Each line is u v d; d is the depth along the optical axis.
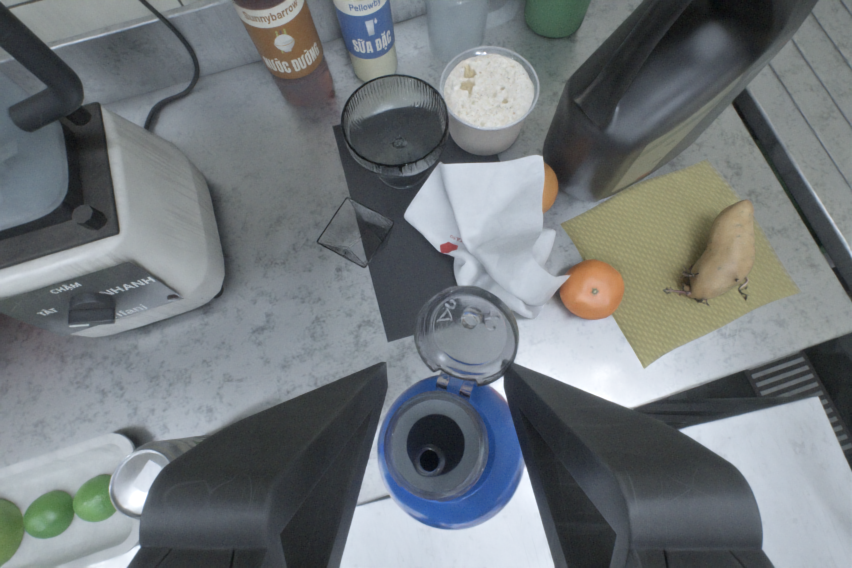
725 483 0.067
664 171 0.581
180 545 0.066
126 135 0.440
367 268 0.554
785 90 0.609
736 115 0.600
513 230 0.490
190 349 0.532
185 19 0.550
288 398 0.514
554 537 0.100
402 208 0.573
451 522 0.150
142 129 0.480
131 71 0.592
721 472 0.068
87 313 0.426
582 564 0.092
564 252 0.554
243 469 0.071
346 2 0.499
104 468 0.495
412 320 0.534
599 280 0.492
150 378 0.524
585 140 0.468
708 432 0.607
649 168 0.539
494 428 0.151
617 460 0.073
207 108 0.622
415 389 0.165
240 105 0.622
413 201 0.549
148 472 0.383
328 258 0.559
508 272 0.455
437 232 0.544
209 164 0.598
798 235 0.553
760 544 0.065
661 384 0.509
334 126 0.608
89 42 0.539
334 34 0.638
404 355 0.524
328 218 0.573
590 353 0.520
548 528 0.104
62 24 0.532
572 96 0.463
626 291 0.538
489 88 0.528
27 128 0.335
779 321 0.525
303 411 0.096
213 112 0.620
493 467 0.146
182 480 0.069
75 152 0.407
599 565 0.092
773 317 0.527
